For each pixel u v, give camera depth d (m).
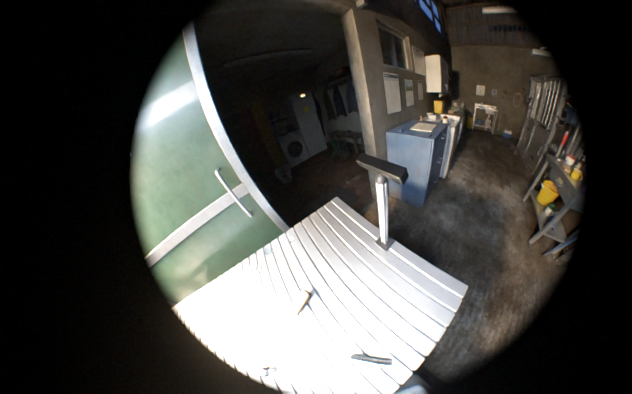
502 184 1.335
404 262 0.387
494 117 2.790
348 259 0.435
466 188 1.503
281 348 0.159
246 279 0.355
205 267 0.345
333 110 3.193
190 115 0.231
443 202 1.427
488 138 2.719
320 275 0.391
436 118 1.646
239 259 0.513
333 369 0.124
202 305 0.188
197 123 0.264
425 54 1.412
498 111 2.607
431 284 0.297
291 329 0.221
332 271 0.401
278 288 0.341
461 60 2.611
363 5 0.497
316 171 2.693
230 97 1.852
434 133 1.022
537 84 0.841
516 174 1.377
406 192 1.462
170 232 0.211
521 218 0.828
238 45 0.727
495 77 2.129
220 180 0.362
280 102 2.780
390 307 0.277
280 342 0.175
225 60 0.829
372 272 0.380
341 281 0.366
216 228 0.403
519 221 0.818
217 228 0.407
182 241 0.257
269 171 2.798
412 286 0.310
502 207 1.060
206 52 0.496
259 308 0.265
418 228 1.234
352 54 0.781
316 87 3.262
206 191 0.352
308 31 1.064
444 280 0.293
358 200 1.768
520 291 0.353
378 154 1.276
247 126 2.115
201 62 0.181
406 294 0.294
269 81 2.355
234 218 0.474
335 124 3.587
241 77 1.542
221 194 0.409
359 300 0.311
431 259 0.930
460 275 0.722
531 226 0.690
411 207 1.490
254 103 2.323
